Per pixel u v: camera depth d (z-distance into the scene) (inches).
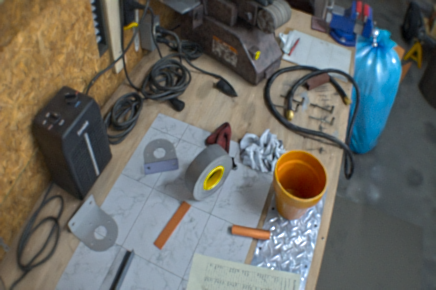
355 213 76.69
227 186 38.29
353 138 83.38
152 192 37.25
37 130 30.37
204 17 47.68
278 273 32.59
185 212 35.93
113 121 41.78
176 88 44.17
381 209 77.69
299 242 34.70
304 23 59.44
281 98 47.16
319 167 34.59
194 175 33.64
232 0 44.79
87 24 35.14
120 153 40.11
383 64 70.04
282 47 54.04
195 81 48.15
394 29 129.89
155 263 32.55
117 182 37.68
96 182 37.53
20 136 29.77
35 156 33.47
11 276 29.70
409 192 80.96
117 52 42.56
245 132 43.12
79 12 33.05
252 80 47.51
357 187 81.21
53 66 31.88
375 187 81.44
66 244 32.81
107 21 38.56
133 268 32.05
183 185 38.03
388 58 70.52
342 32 56.04
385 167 85.39
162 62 47.48
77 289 30.12
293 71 50.86
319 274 67.78
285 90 48.19
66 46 32.91
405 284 65.99
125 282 31.13
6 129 27.47
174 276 31.92
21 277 29.60
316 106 46.35
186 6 45.24
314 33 57.73
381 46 72.11
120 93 46.05
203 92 46.92
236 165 39.40
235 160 40.44
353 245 71.83
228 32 45.90
